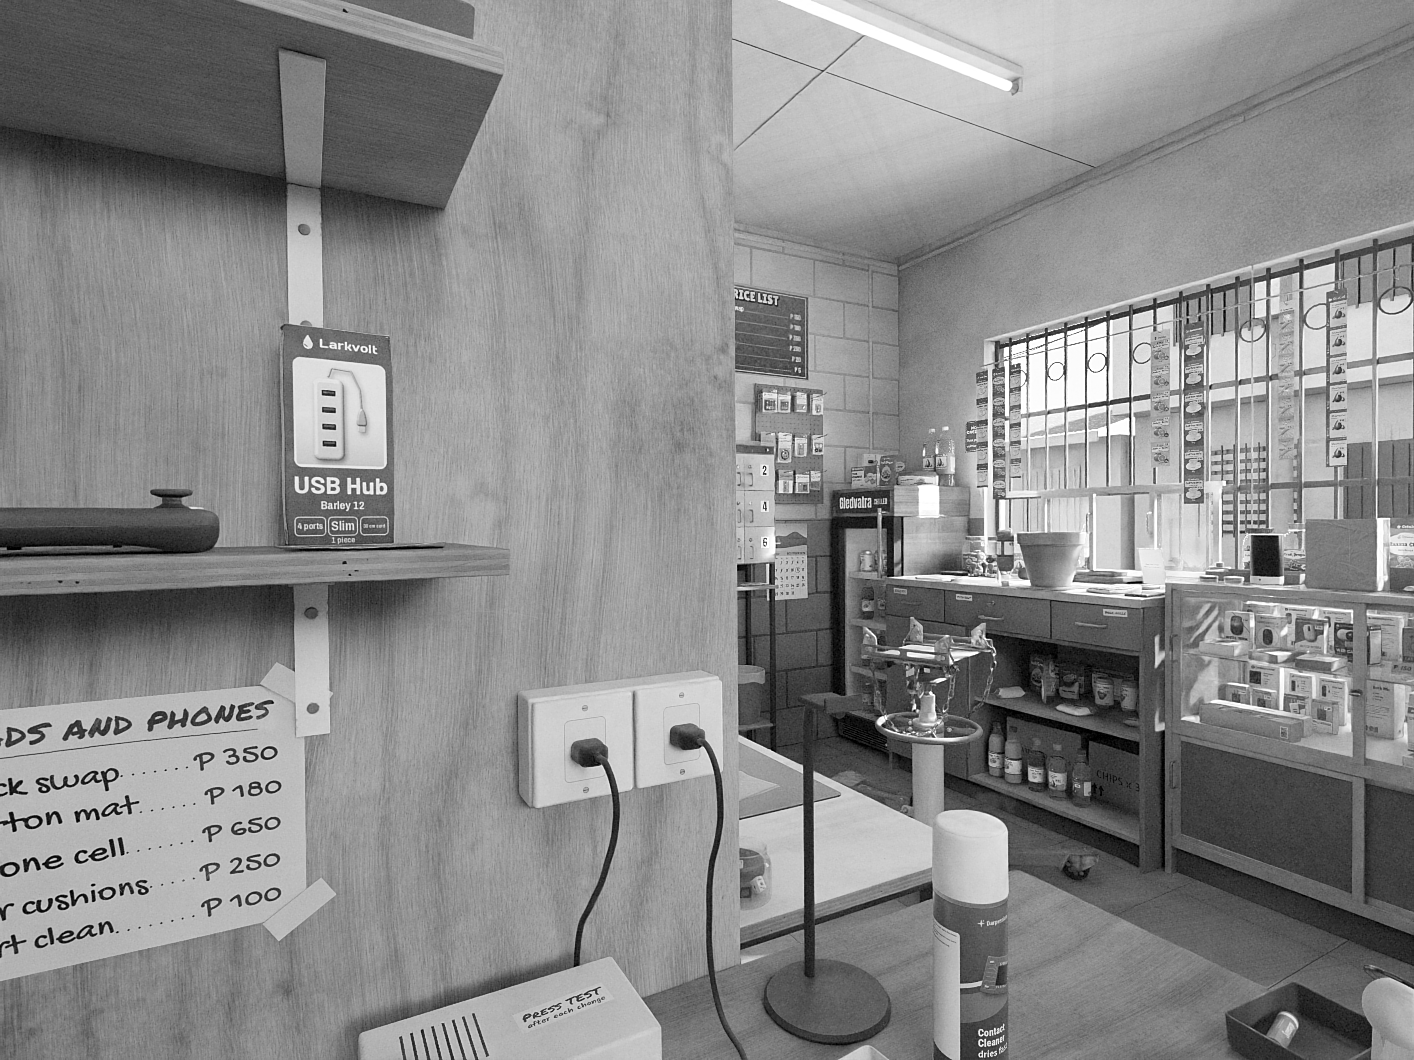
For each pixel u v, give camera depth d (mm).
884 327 4221
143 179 498
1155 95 2646
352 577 379
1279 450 2546
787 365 3895
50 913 475
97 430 487
